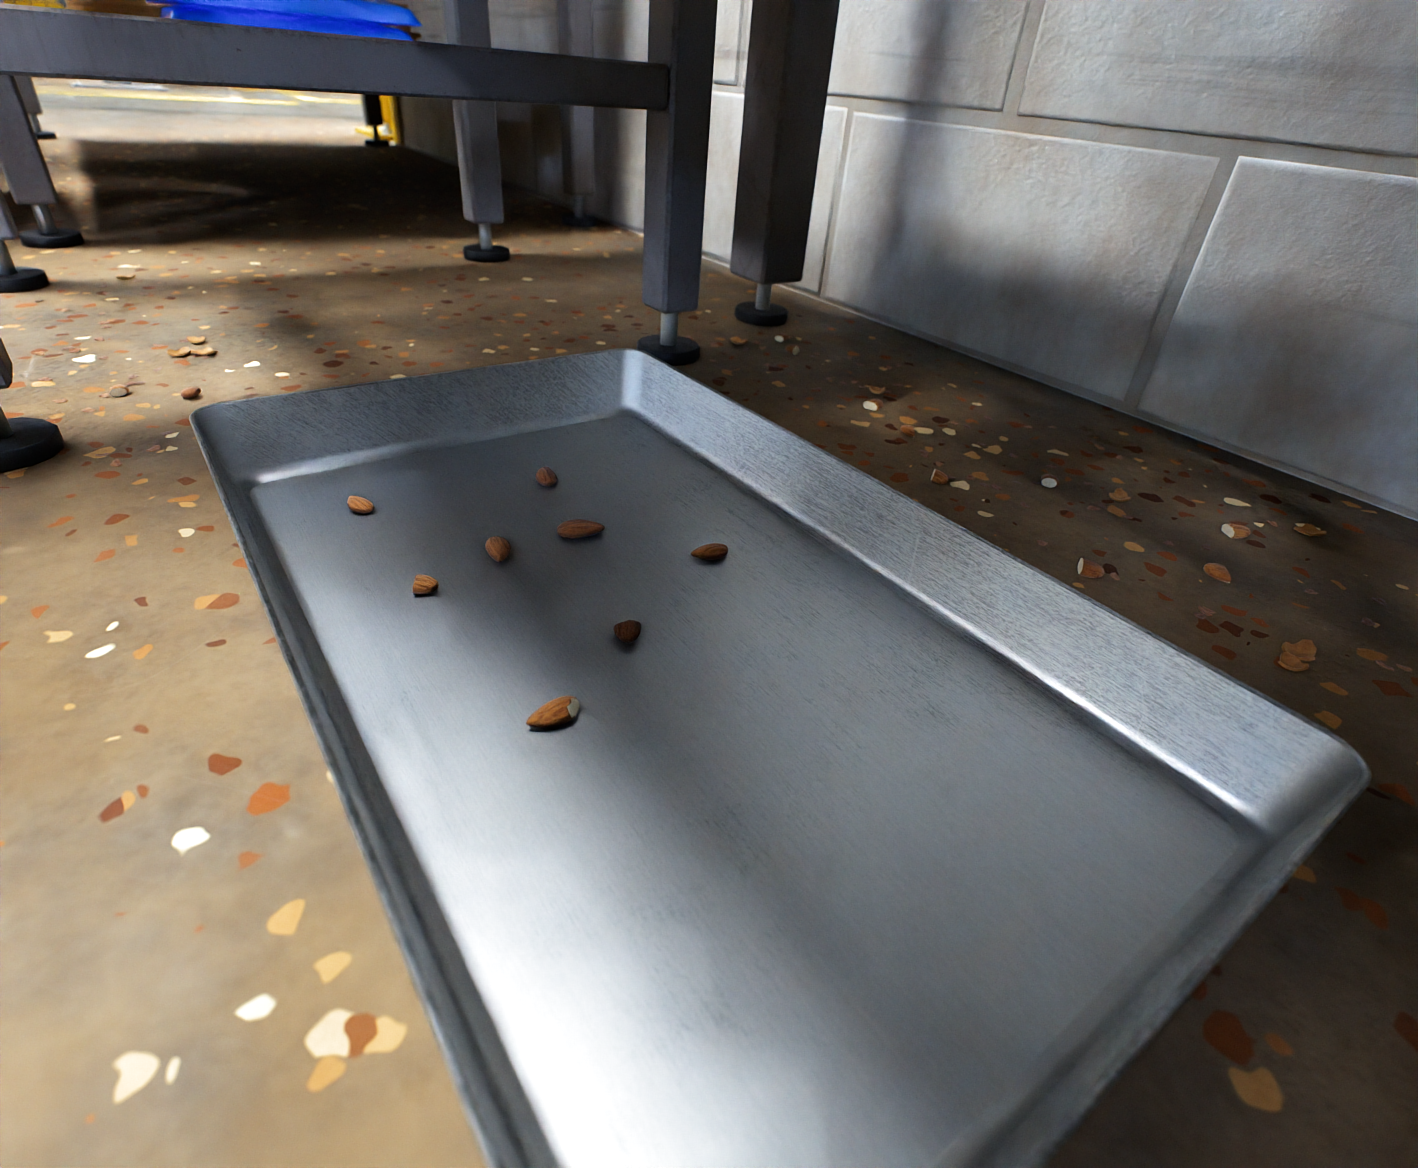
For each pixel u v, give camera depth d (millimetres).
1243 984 244
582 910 243
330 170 1555
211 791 275
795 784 293
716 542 439
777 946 238
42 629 340
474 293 860
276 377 607
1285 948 256
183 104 2538
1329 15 510
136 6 1133
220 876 248
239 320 718
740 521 462
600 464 512
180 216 1080
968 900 257
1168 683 312
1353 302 540
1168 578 452
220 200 1201
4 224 716
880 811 286
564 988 223
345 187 1394
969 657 368
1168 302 638
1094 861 274
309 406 464
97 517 419
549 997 220
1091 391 712
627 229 1259
